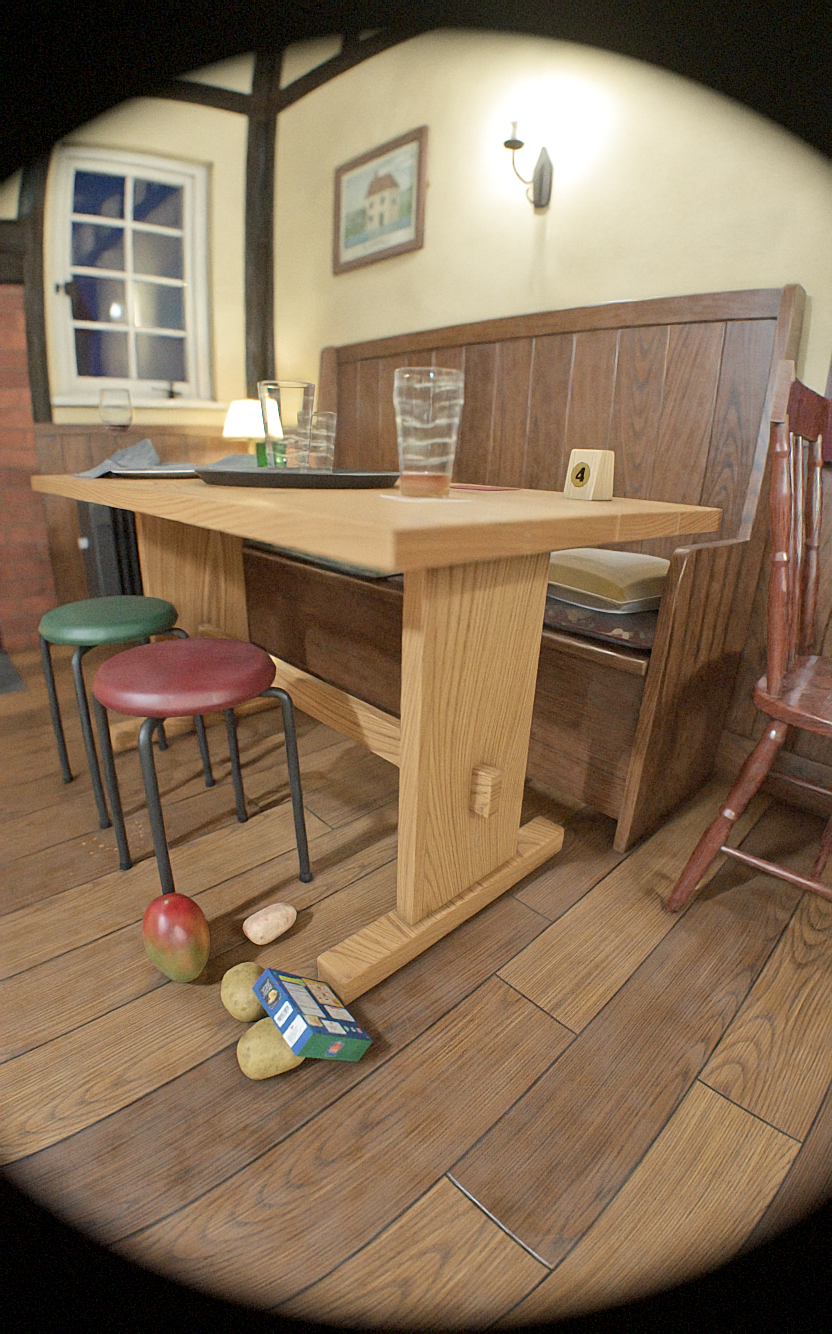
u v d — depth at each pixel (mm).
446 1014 844
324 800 1374
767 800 1438
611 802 1242
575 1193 602
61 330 2087
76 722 1696
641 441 1448
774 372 1120
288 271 2376
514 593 861
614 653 1127
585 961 948
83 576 2396
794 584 1035
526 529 544
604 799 1253
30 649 2299
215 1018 812
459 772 898
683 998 874
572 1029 823
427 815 872
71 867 1097
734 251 1199
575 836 1279
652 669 1080
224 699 858
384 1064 762
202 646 1012
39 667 2111
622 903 1082
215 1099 695
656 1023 831
